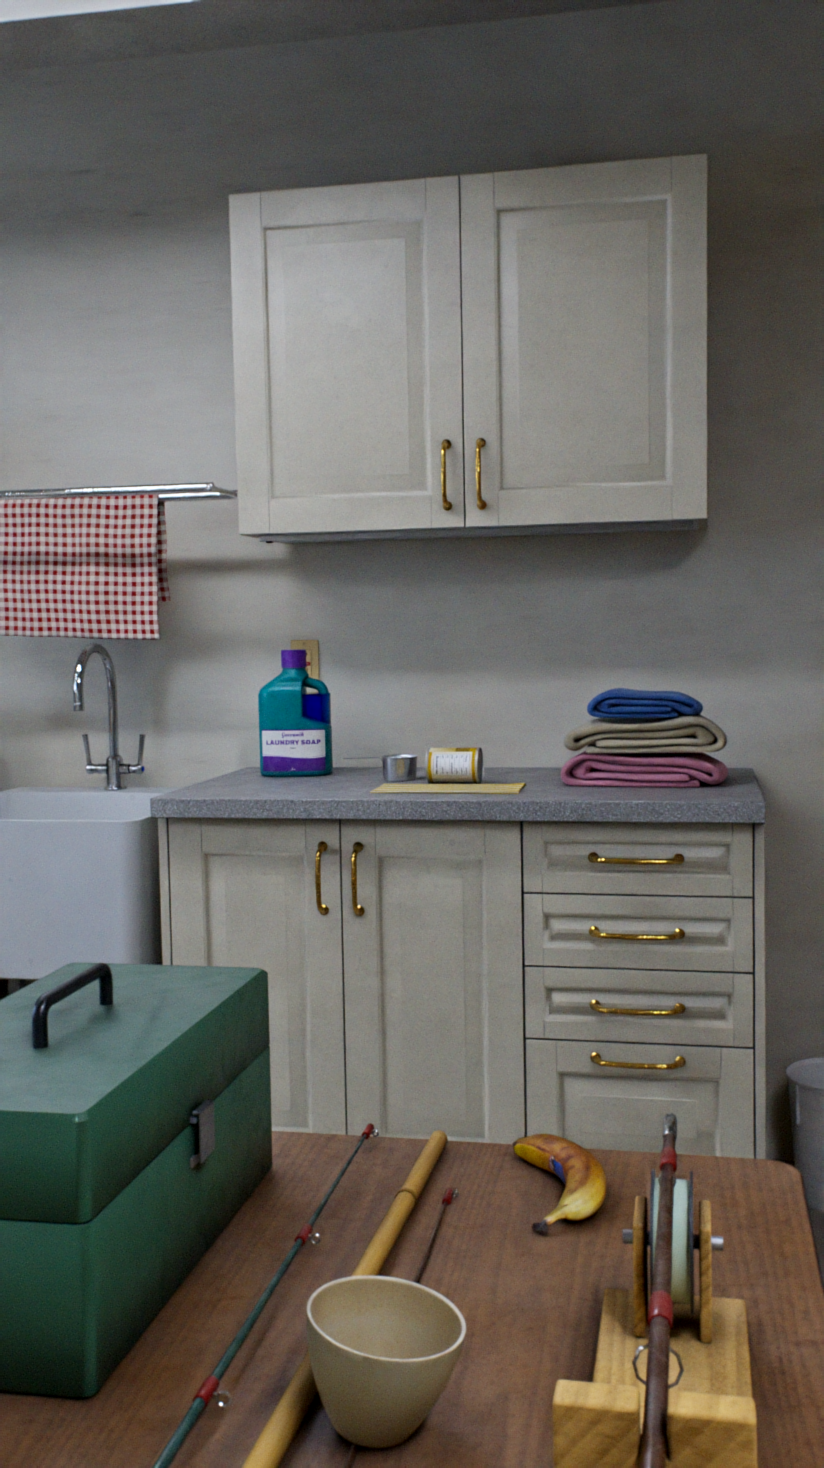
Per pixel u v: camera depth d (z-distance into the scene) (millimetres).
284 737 3148
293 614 3379
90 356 3433
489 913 2730
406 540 3310
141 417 3419
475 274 2904
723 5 3082
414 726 3340
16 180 3436
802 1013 3210
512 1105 2750
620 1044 2698
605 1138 2722
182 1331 1012
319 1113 2831
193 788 2968
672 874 2655
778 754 3177
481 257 2899
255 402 3018
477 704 3306
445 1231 1167
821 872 3177
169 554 3431
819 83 3054
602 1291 1059
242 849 2822
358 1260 1117
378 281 2946
